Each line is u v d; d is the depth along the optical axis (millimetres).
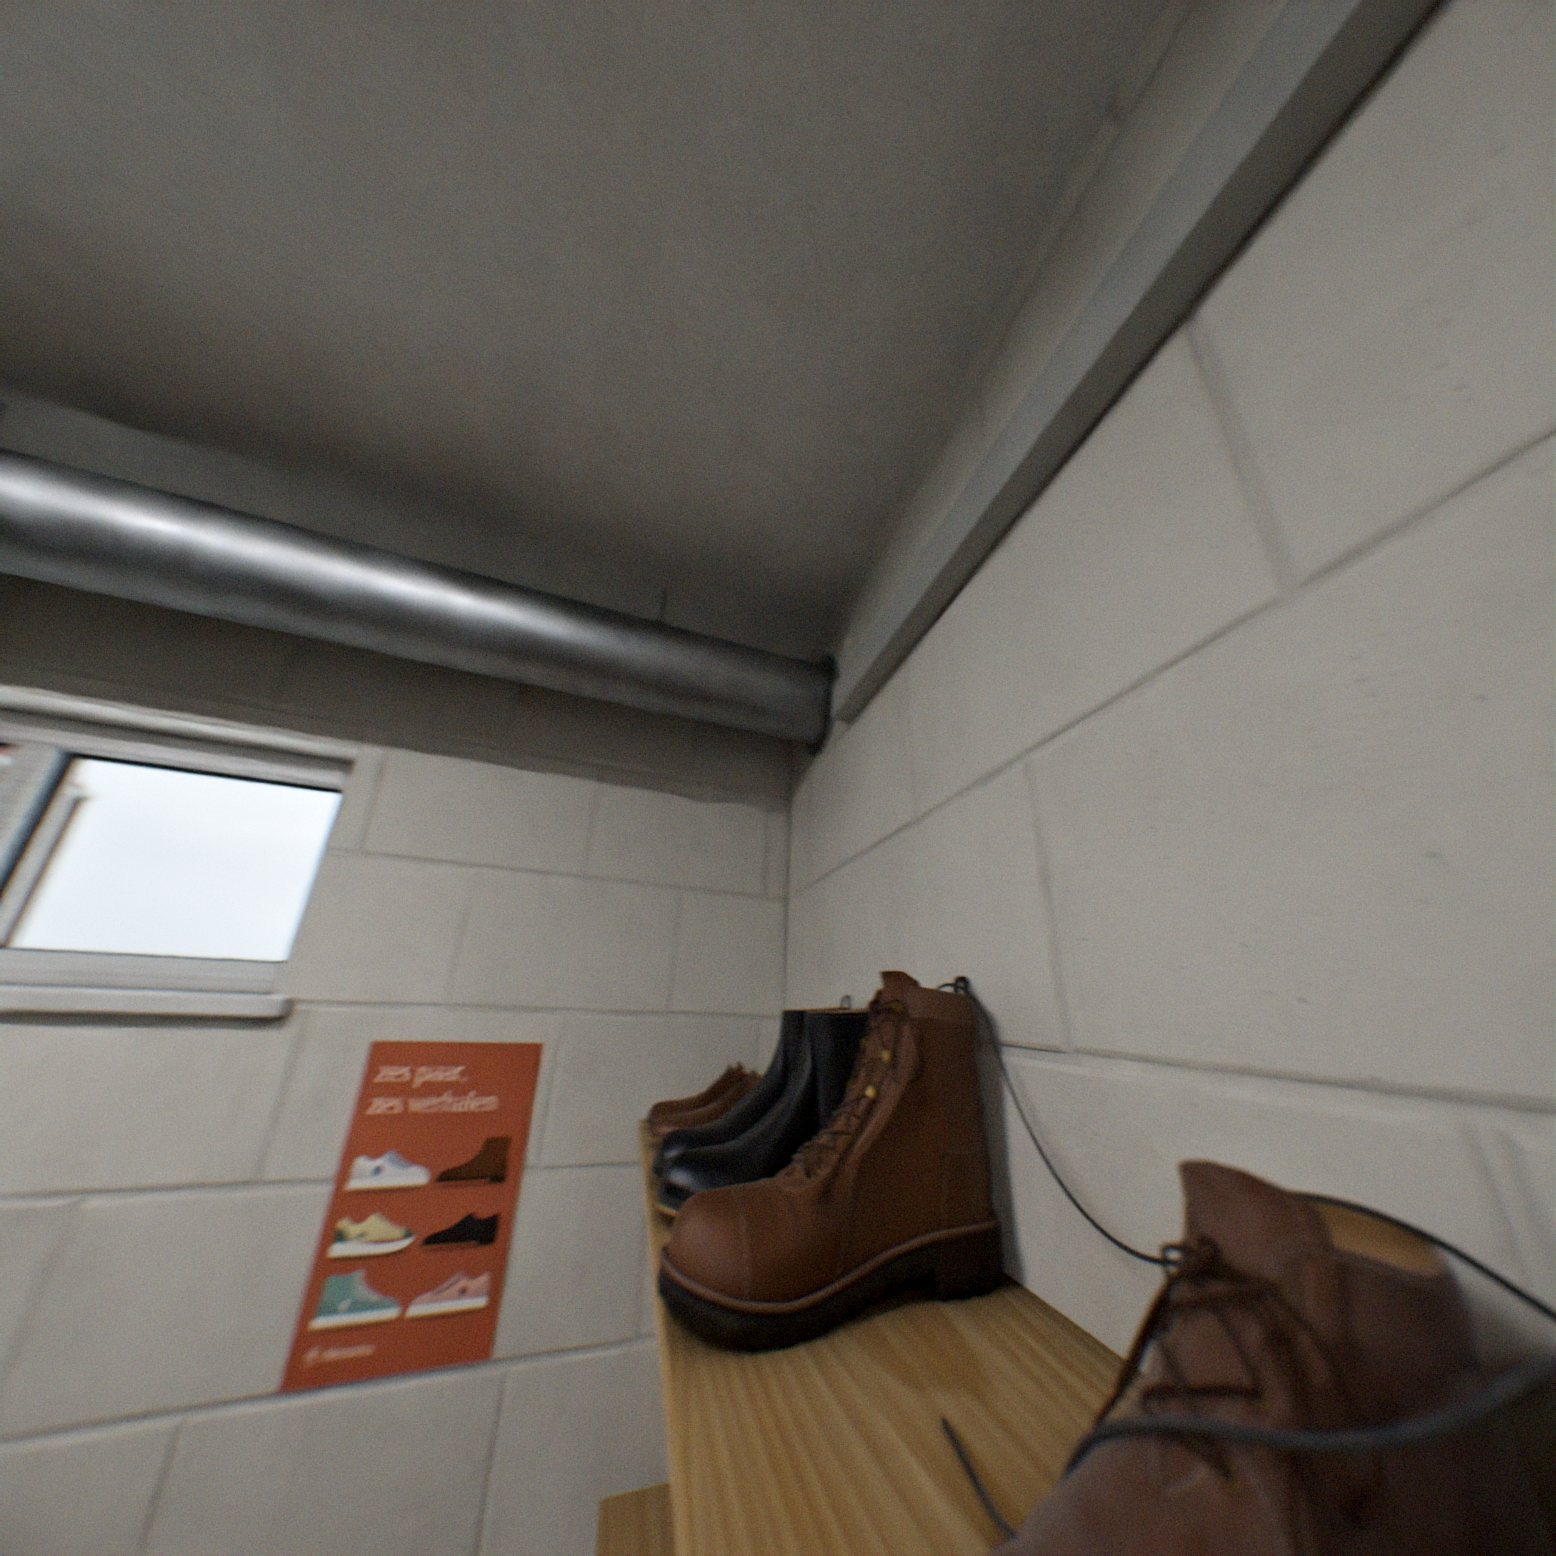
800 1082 596
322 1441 741
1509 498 223
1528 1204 200
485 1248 861
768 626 1183
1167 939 344
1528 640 214
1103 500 441
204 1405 716
